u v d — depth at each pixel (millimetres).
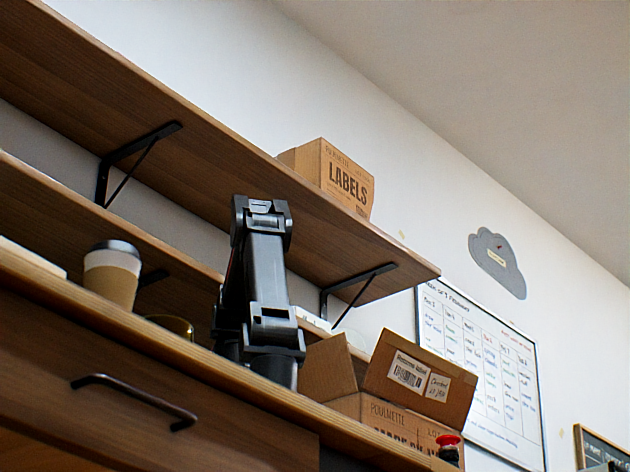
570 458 3392
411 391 1800
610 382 3831
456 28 3112
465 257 3345
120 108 2156
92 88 2108
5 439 1131
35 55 2032
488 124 3459
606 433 3657
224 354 1893
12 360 1097
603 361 3848
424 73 3268
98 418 1155
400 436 1752
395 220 3111
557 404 3457
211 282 2033
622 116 3422
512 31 3119
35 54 2030
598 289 4046
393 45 3172
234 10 2885
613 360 3919
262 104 2823
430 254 3190
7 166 1748
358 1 3030
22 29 1976
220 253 2478
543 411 3336
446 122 3453
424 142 3417
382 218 3062
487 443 3031
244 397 1345
